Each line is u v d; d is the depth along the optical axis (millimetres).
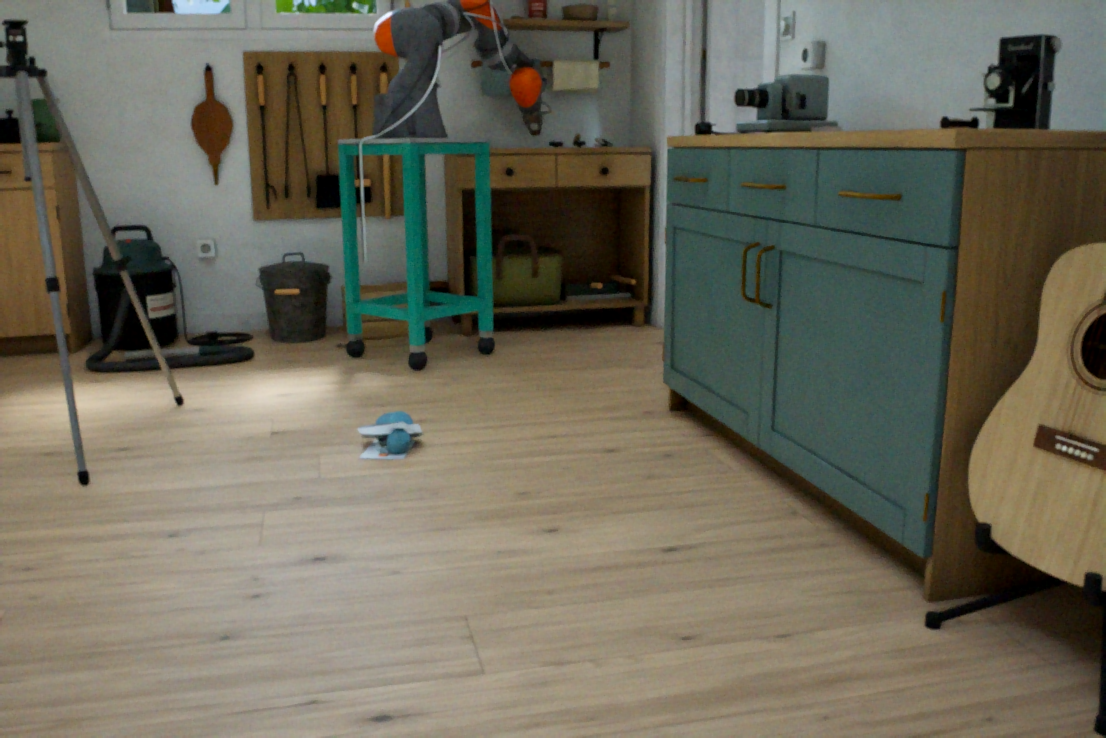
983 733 1270
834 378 1891
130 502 2152
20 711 1336
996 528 1478
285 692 1392
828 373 1913
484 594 1701
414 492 2209
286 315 3888
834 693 1376
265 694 1386
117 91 3882
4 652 1497
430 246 4302
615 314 4483
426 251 3797
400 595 1699
